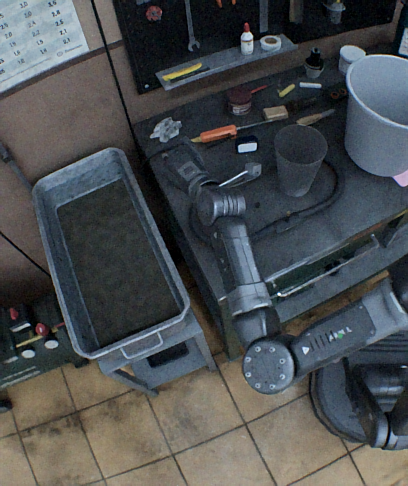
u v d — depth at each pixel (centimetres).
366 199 102.7
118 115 118.3
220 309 106.8
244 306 67.7
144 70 106.0
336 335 58.2
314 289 159.3
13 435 164.3
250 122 117.5
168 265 102.4
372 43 133.6
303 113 117.8
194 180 80.2
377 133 89.7
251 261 71.4
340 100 118.3
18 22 77.5
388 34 131.9
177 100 123.5
